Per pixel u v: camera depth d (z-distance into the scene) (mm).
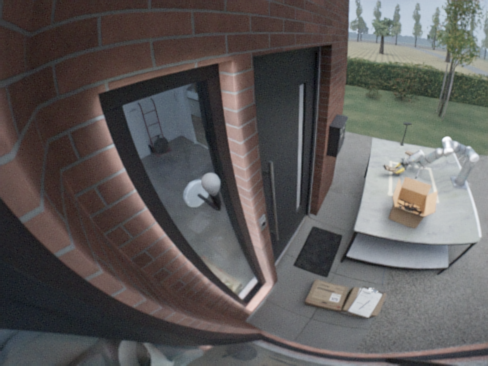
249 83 617
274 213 1105
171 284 306
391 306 762
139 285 126
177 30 354
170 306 145
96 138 213
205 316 252
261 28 627
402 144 2319
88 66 193
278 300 1030
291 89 1204
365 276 1220
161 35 322
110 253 132
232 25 503
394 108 5597
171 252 347
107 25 213
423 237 977
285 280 1263
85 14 165
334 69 1624
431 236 957
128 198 265
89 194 177
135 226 265
